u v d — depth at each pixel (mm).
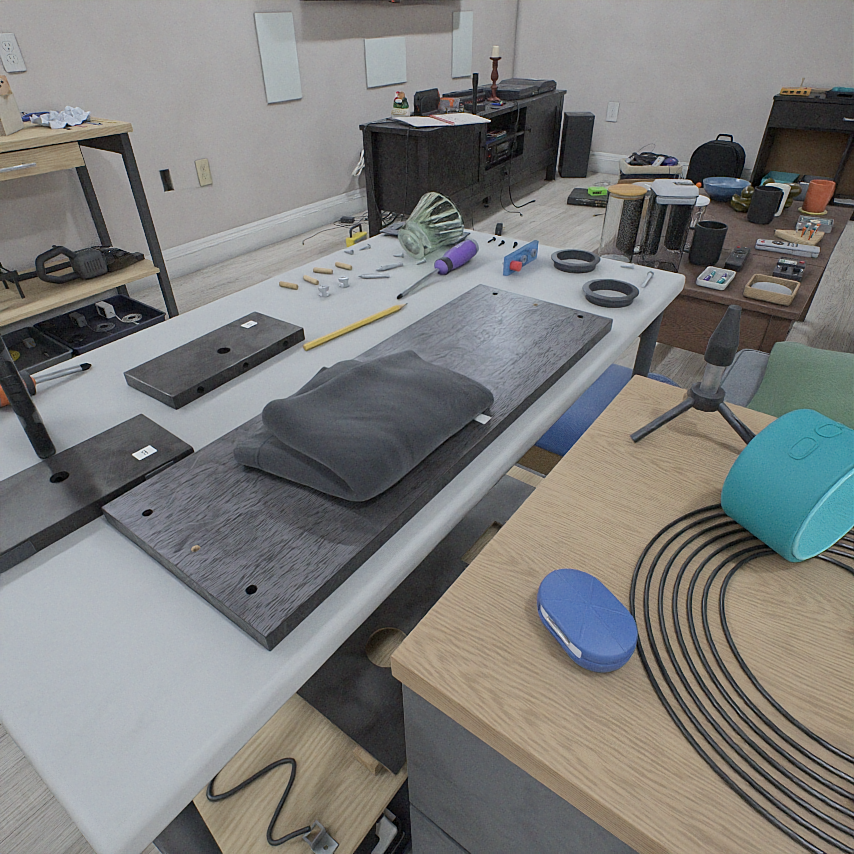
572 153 4267
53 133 1850
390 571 412
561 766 293
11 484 465
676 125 4064
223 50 2657
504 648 347
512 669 336
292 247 3184
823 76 3482
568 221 3502
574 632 328
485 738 321
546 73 4417
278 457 459
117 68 2336
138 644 364
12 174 1793
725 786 285
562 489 461
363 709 753
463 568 940
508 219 3550
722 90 3811
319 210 3431
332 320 738
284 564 394
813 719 311
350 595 392
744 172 3948
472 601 375
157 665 352
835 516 372
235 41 2687
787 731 306
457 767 371
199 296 2655
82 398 597
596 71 4205
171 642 365
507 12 4238
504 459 514
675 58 3882
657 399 564
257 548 406
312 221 3416
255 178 3024
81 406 585
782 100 3354
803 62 3506
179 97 2571
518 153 3747
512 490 1090
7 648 363
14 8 2018
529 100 3577
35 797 968
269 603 369
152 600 391
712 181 2292
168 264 2786
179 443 506
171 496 451
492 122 3735
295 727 758
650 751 299
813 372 1036
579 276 847
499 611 369
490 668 337
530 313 711
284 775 711
